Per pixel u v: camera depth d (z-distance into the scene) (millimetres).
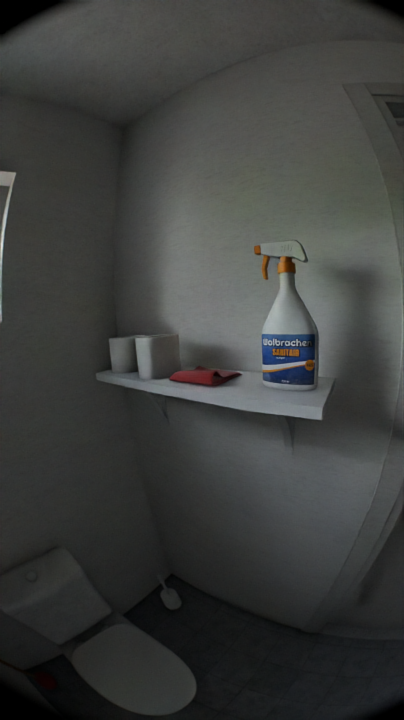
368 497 451
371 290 397
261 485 620
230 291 571
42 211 534
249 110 417
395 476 399
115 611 554
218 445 679
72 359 706
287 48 257
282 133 400
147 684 202
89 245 712
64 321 672
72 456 696
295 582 611
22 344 554
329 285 443
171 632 670
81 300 718
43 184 505
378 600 485
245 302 555
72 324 698
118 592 763
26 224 500
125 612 762
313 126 354
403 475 388
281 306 396
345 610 575
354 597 551
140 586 892
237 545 727
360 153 324
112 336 840
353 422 459
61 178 552
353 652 369
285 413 354
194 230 594
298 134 381
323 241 428
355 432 459
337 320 447
